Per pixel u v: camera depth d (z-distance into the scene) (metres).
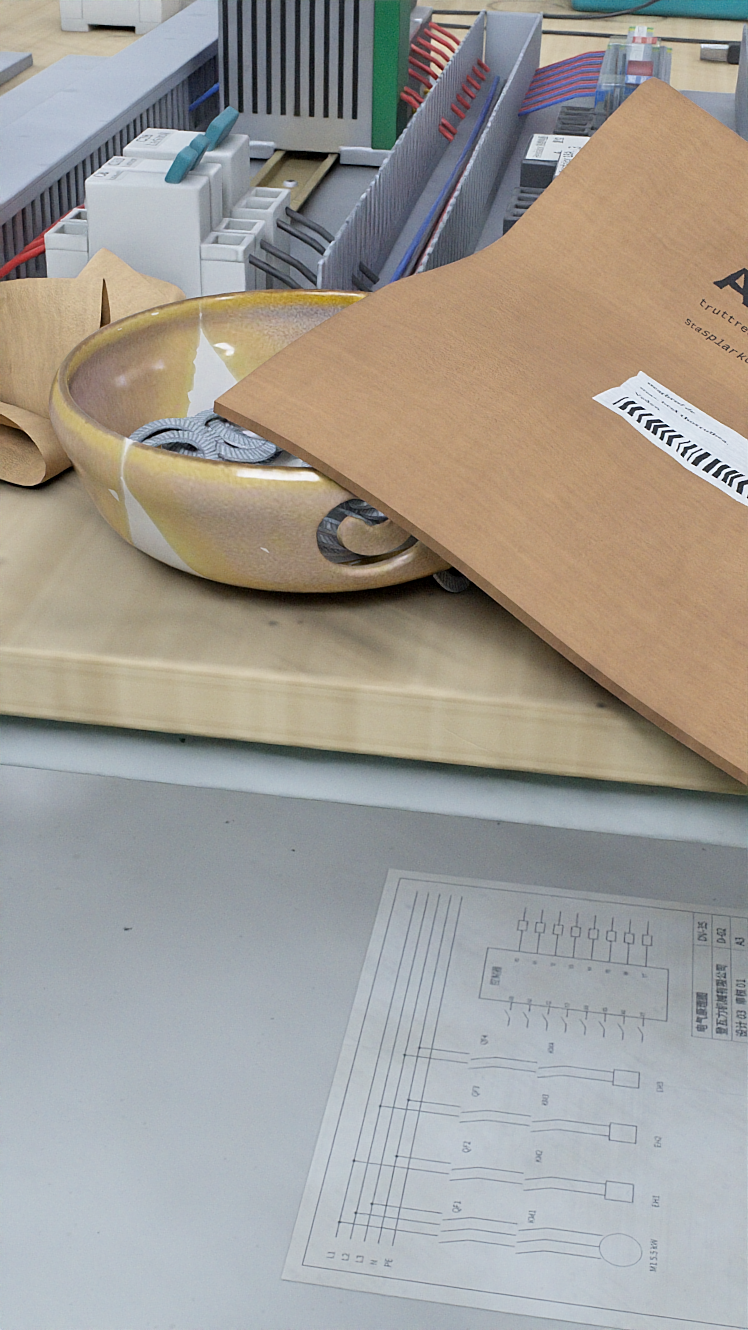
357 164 0.972
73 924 1.344
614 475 0.505
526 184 0.695
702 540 0.501
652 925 1.357
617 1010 1.271
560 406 0.517
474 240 0.837
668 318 0.608
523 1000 1.278
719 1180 1.129
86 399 0.567
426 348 0.518
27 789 1.500
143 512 0.504
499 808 0.541
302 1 0.933
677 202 0.628
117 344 0.583
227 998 1.274
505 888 1.394
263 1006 1.268
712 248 0.624
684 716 0.454
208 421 0.587
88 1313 1.029
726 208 0.632
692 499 0.513
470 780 0.538
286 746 0.543
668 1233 1.090
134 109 0.873
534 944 1.334
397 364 0.508
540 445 0.499
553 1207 1.107
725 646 0.474
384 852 1.433
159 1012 1.259
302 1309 1.035
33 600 0.533
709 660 0.469
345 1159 1.139
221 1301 1.039
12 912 1.355
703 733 0.452
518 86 1.004
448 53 1.280
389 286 0.545
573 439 0.507
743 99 1.029
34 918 1.349
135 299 0.651
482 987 1.290
